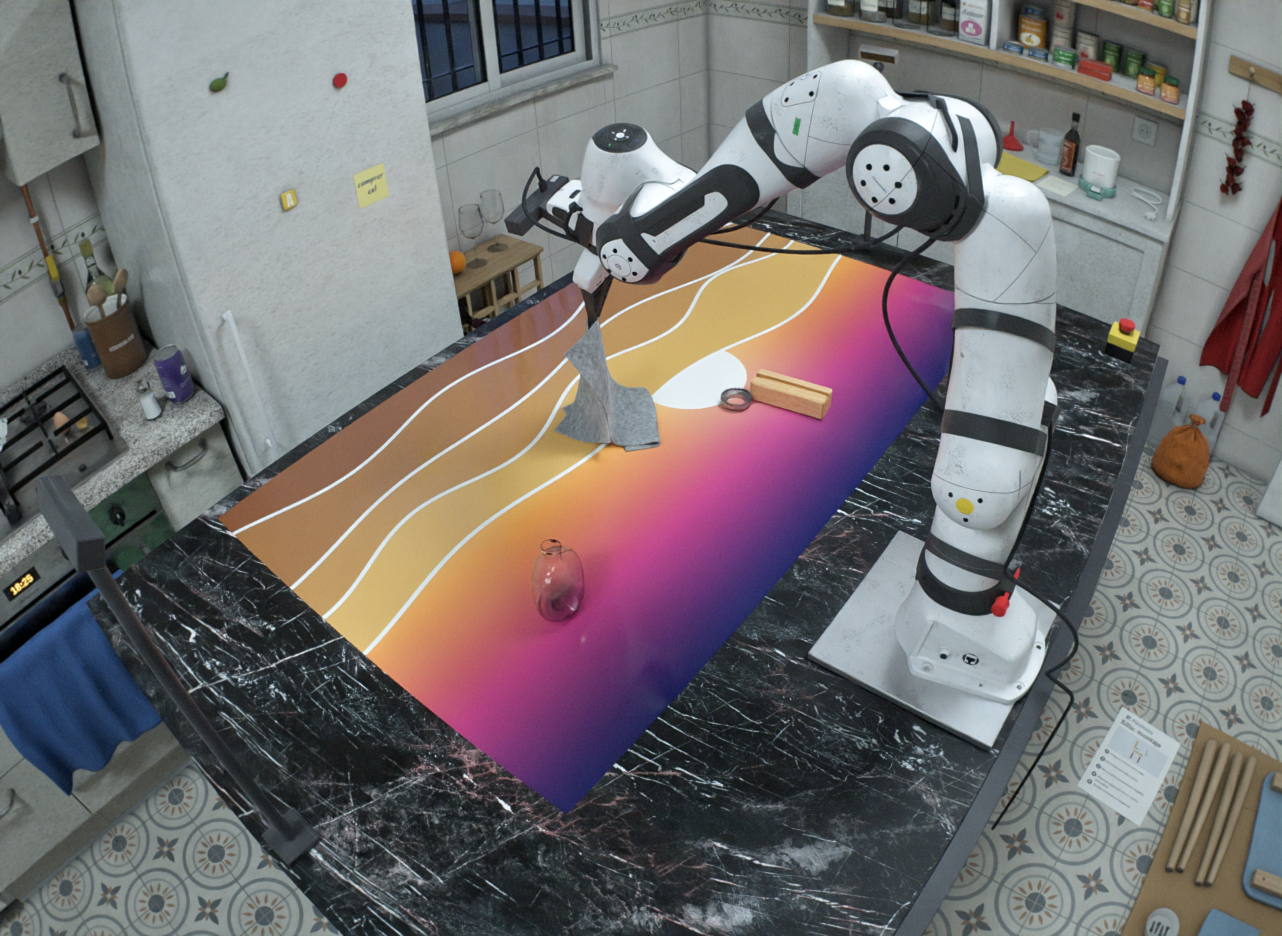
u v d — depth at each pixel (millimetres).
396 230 1672
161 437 1475
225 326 1436
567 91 2733
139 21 1026
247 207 1369
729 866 888
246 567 1278
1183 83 2028
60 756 1426
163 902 1585
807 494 1353
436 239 1769
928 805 924
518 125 2635
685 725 1041
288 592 1235
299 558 1290
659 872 887
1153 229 2045
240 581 1255
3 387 1596
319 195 1485
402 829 933
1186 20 1711
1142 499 2486
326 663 1130
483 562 1272
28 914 1484
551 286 1922
